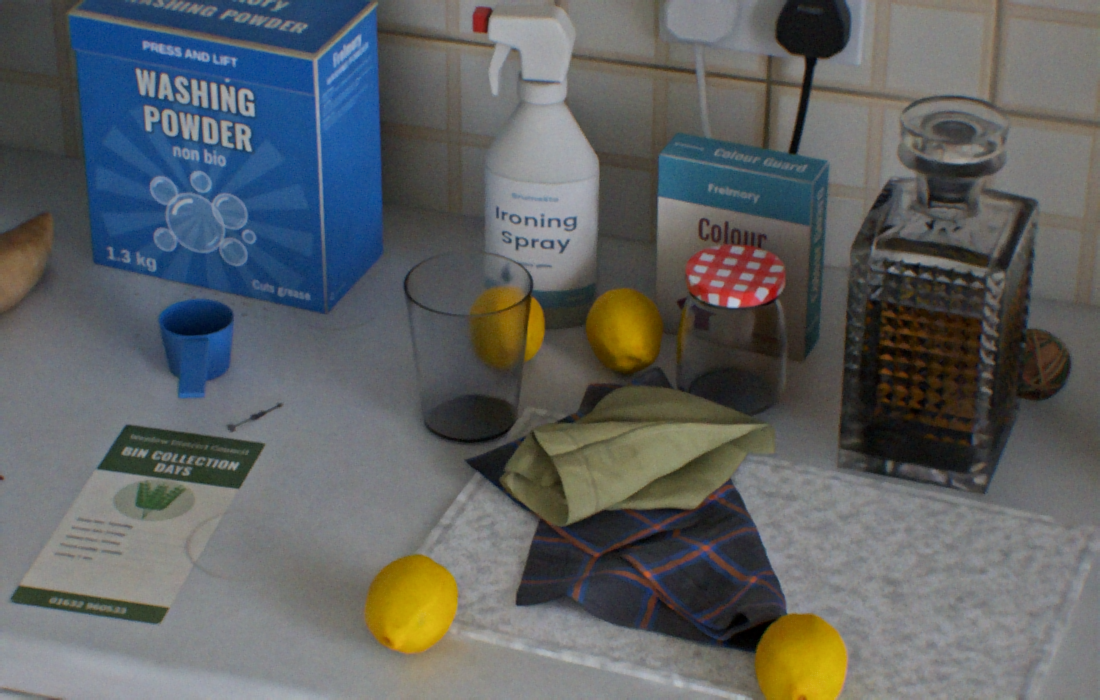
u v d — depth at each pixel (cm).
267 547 194.4
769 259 205.0
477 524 195.7
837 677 176.5
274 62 209.1
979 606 187.9
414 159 230.0
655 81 220.4
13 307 218.6
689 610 187.0
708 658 183.6
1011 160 215.3
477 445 204.3
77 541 195.0
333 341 215.7
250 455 203.3
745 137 220.6
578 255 213.8
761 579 187.3
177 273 222.3
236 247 218.9
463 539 194.3
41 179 236.4
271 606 189.0
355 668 183.7
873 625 186.3
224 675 183.2
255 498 199.1
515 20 205.8
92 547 194.4
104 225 222.8
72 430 206.1
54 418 207.4
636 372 212.0
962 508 196.9
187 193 218.3
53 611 188.7
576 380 211.1
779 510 196.9
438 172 230.0
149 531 195.9
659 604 187.9
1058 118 212.7
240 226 217.8
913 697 180.3
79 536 195.4
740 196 208.2
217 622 187.7
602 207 227.2
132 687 184.8
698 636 185.1
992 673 182.2
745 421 200.4
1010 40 210.6
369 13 214.6
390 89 227.5
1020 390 206.9
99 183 221.1
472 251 226.5
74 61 234.6
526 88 208.0
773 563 191.9
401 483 200.5
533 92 207.9
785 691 176.0
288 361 213.5
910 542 193.7
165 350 211.1
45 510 198.0
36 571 192.2
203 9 214.2
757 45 215.5
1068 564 191.6
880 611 187.5
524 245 213.3
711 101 219.9
